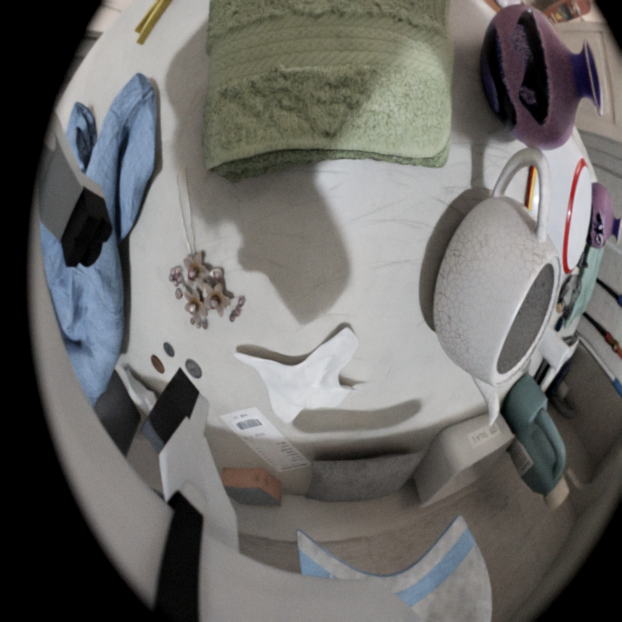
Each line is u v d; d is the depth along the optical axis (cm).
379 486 23.7
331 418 22.0
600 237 13.0
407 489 34.5
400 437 26.7
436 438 28.8
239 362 17.3
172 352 15.6
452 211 15.1
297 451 24.3
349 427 23.3
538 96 6.0
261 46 7.0
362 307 17.0
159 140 9.2
